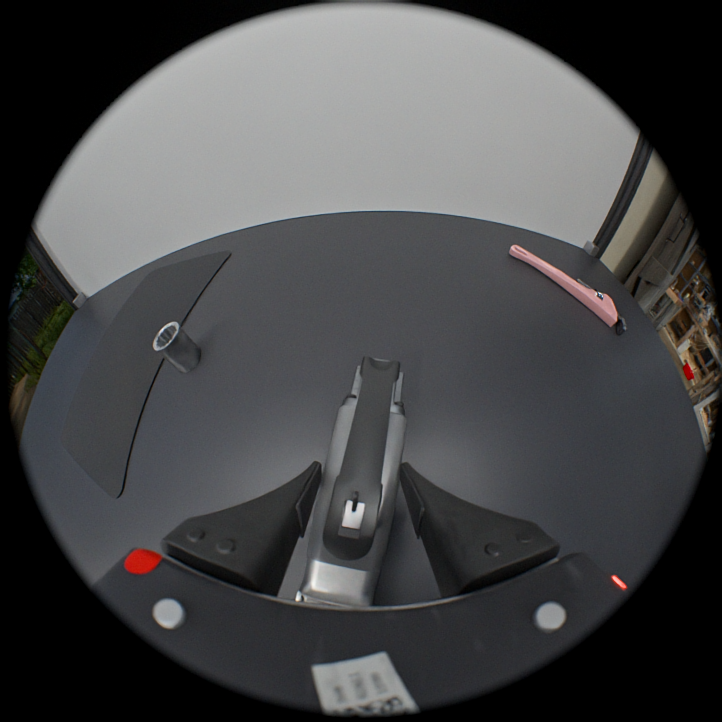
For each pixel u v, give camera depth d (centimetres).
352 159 27.8
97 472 9.7
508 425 14.6
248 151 22.9
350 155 27.2
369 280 23.9
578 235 37.3
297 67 11.7
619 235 37.9
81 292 29.0
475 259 27.6
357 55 10.9
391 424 11.1
